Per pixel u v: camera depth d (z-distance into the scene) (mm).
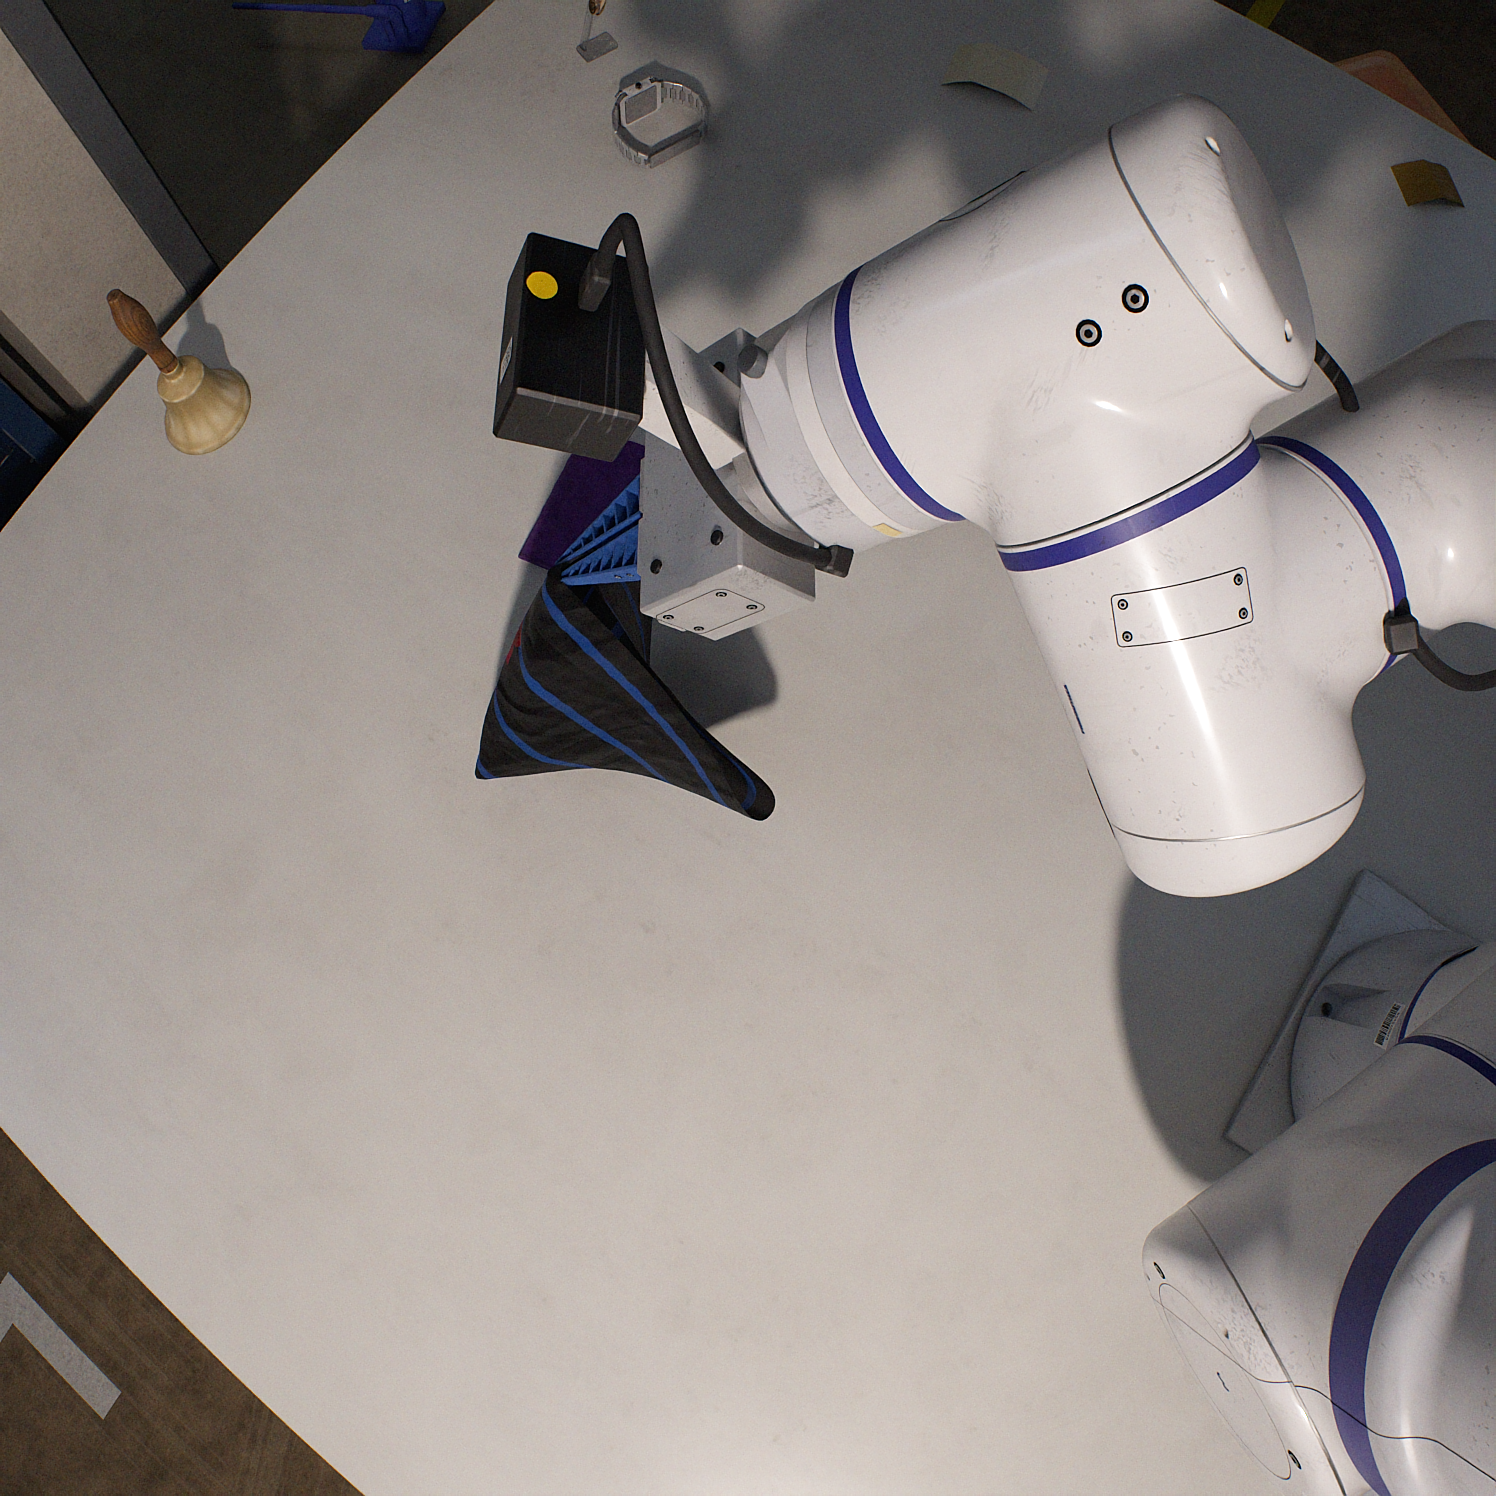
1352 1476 393
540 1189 718
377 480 870
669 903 766
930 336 352
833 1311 687
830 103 959
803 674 807
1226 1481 639
